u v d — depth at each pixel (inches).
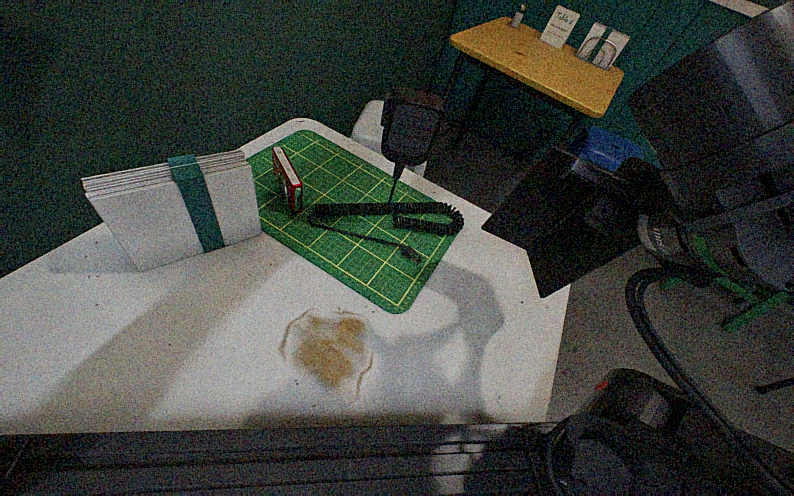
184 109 32.15
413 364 15.68
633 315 9.25
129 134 29.06
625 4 58.89
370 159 24.81
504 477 12.13
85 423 11.61
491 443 13.02
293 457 11.28
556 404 45.99
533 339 18.12
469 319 17.97
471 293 19.11
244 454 11.03
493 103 80.45
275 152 19.33
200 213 14.81
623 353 54.18
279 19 35.90
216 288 15.78
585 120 72.64
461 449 12.64
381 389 14.63
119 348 13.29
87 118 25.78
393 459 11.68
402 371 15.35
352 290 17.42
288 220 19.23
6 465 9.25
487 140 86.73
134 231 13.67
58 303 13.80
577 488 10.83
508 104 78.83
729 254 5.83
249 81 36.88
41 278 14.26
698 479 6.71
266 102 40.69
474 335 17.42
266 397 13.40
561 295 20.64
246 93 37.40
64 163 26.08
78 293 14.23
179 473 10.15
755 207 5.25
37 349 12.64
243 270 16.70
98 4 22.80
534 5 65.45
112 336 13.50
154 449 10.37
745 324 65.57
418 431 12.43
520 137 81.94
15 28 20.17
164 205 13.57
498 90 78.12
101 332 13.50
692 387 8.14
